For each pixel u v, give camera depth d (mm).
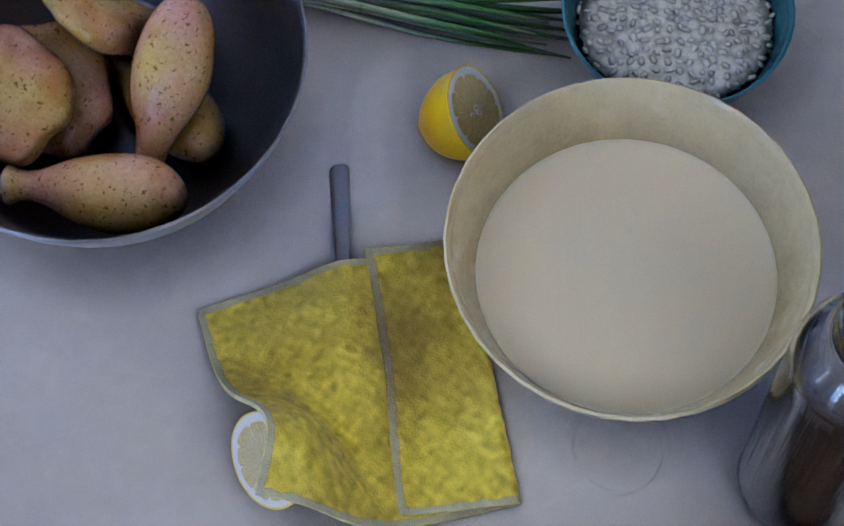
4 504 1133
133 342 1178
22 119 1163
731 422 1151
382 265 1191
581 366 1116
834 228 1208
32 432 1153
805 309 1084
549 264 1145
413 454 1137
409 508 1121
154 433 1152
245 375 1150
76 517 1129
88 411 1158
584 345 1121
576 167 1173
